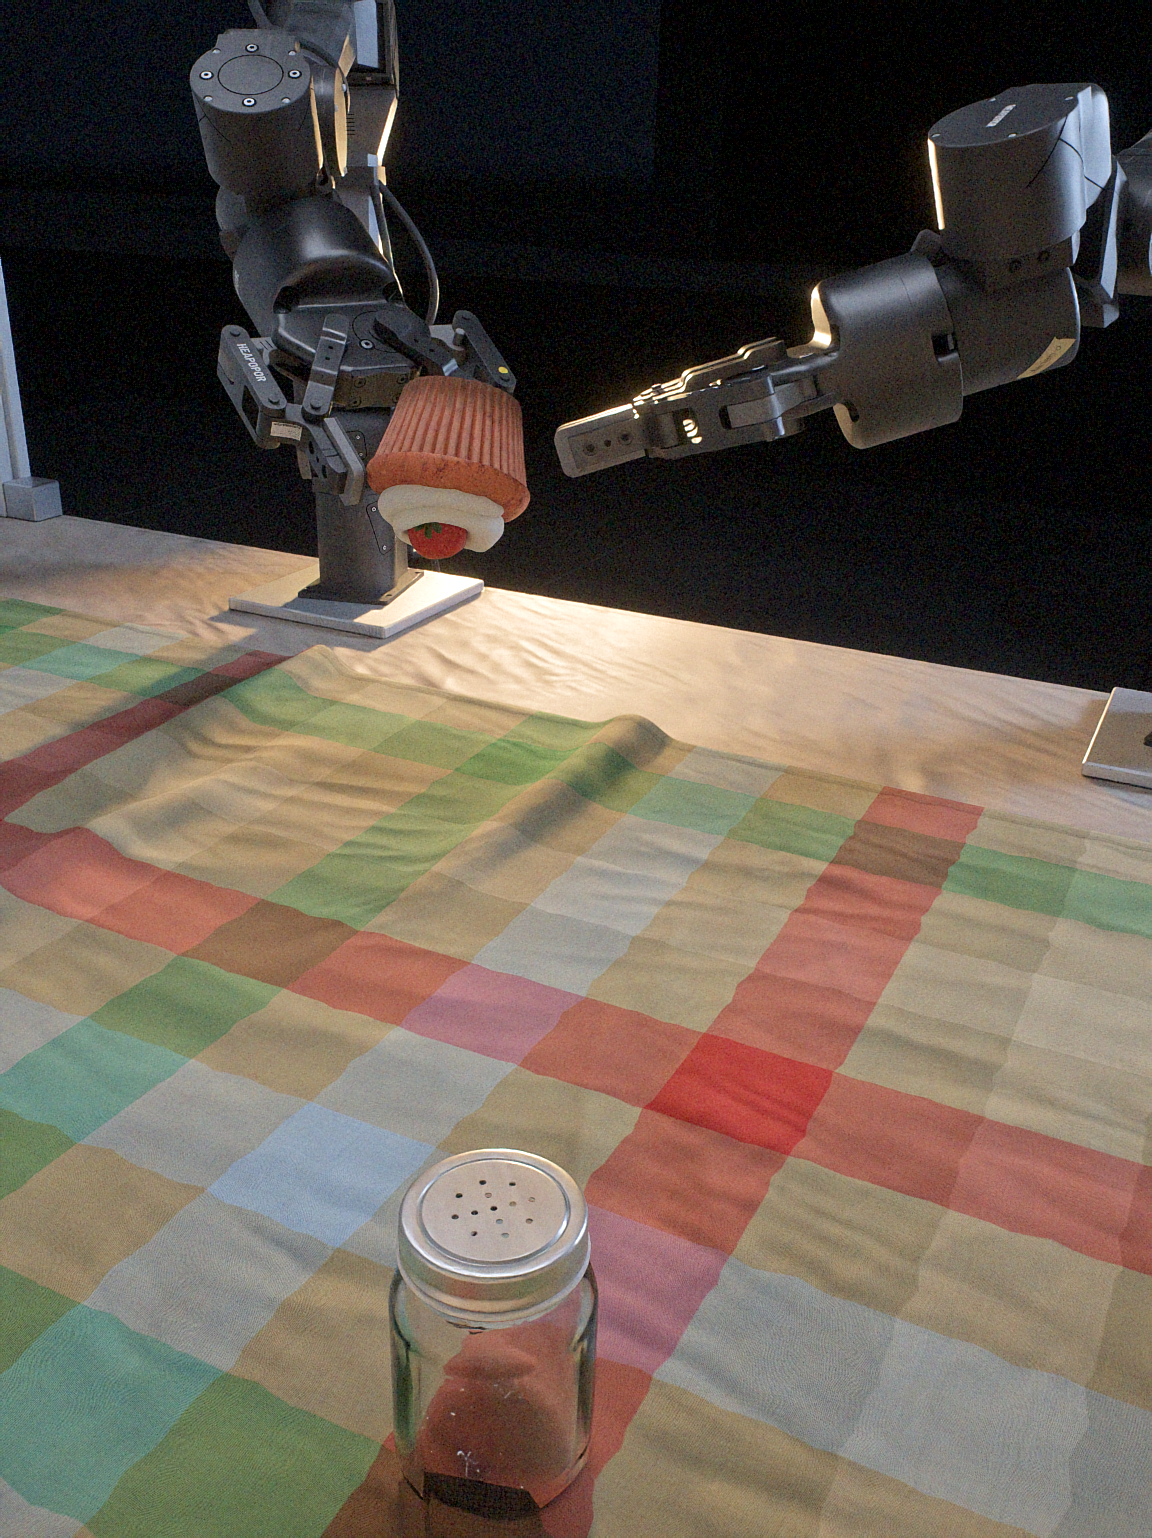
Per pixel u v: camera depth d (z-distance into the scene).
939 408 0.586
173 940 0.645
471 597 1.162
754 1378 0.420
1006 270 0.566
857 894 0.700
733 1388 0.416
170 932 0.652
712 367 0.600
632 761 0.841
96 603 1.124
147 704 0.920
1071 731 0.913
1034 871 0.727
